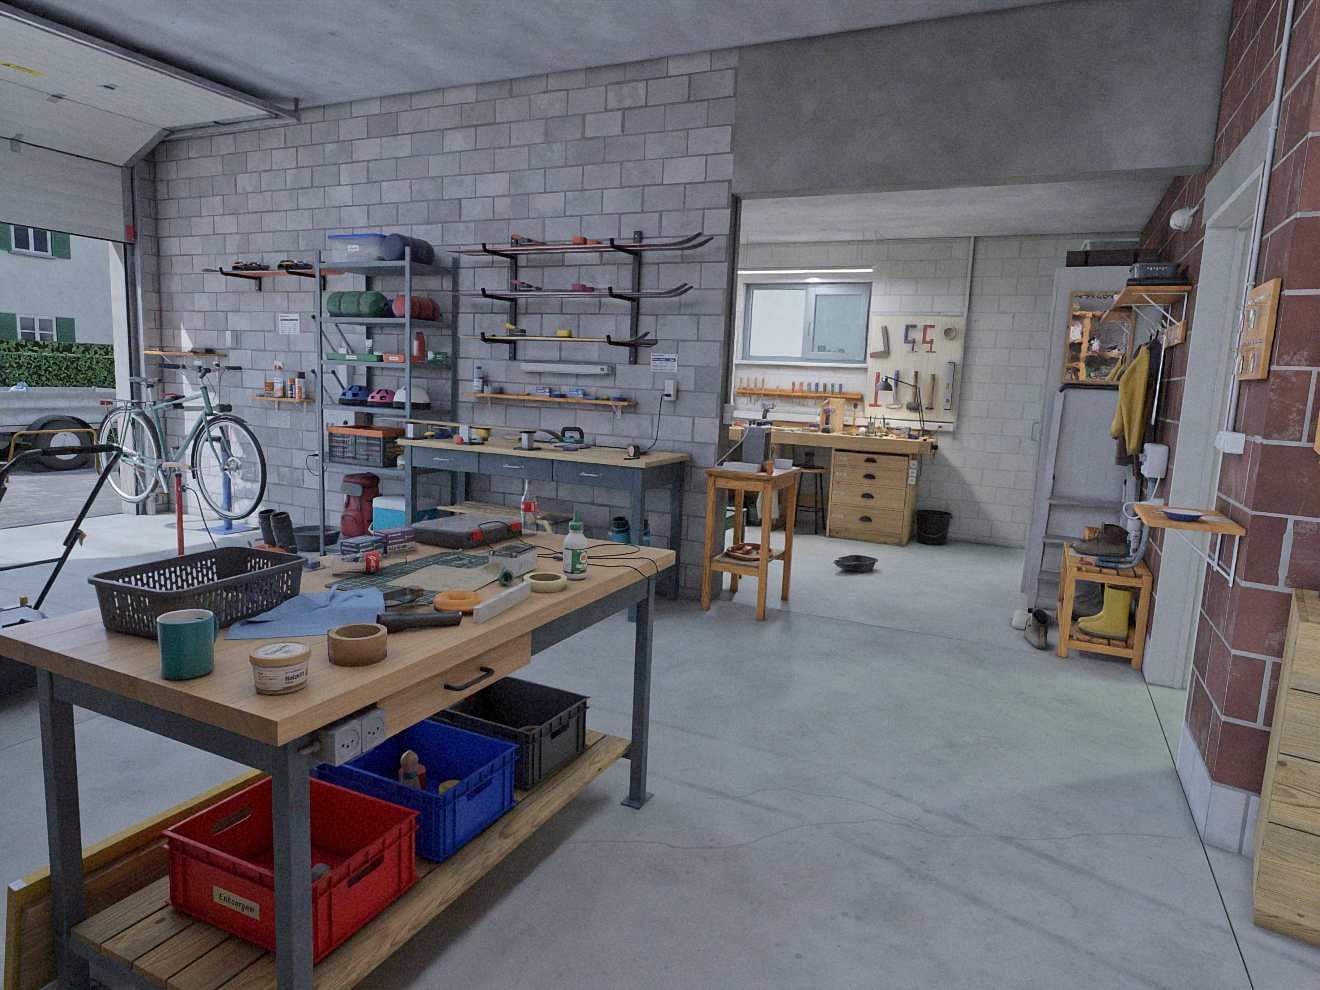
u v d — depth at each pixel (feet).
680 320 15.103
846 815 8.029
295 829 4.133
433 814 5.913
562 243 16.010
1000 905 6.727
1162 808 8.436
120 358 21.024
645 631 7.827
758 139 14.101
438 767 7.105
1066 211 18.343
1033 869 7.256
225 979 4.788
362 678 4.363
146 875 5.792
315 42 14.696
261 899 4.990
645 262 15.284
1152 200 16.976
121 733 9.095
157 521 20.762
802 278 23.953
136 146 19.545
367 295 16.533
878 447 21.345
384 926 5.298
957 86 12.660
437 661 4.817
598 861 7.093
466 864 5.999
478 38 14.203
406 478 15.885
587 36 13.919
